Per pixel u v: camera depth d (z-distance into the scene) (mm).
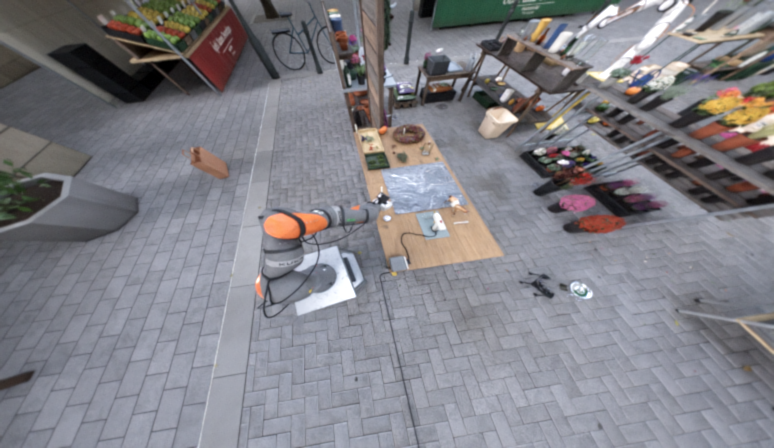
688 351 1280
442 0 4475
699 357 1261
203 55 3236
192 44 3094
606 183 1996
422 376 1269
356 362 1324
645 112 1314
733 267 1554
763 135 966
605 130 1926
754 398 1149
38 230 1580
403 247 997
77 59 2827
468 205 1123
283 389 1263
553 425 1124
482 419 1150
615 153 1476
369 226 1909
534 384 1227
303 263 1068
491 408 1173
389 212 1120
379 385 1254
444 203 1133
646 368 1245
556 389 1207
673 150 1419
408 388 1240
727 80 3075
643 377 1220
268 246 553
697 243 1674
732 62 2890
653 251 1653
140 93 3561
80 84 3104
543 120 2363
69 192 1652
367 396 1227
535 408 1166
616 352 1294
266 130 2898
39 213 1532
